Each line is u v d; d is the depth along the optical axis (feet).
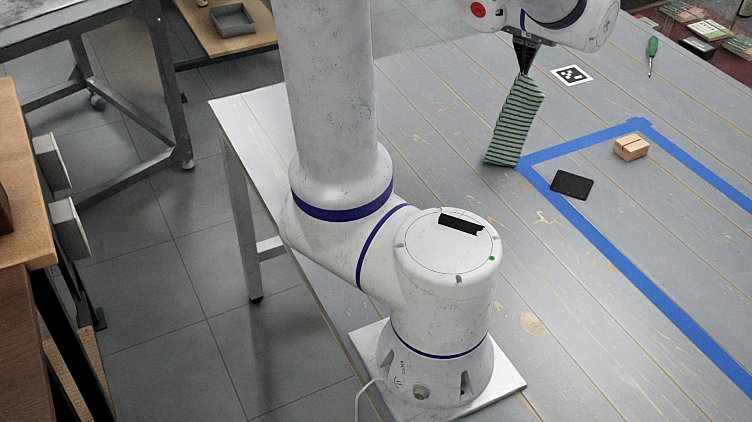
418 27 11.841
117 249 7.898
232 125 5.500
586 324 4.092
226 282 7.554
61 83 10.384
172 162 8.633
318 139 2.994
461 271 3.087
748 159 5.267
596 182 5.047
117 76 10.555
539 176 5.088
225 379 6.654
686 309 4.189
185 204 8.469
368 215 3.304
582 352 3.945
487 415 3.641
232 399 6.496
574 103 5.795
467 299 3.134
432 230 3.277
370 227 3.343
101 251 7.871
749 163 5.232
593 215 4.787
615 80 6.064
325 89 2.784
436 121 5.581
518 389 3.731
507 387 3.727
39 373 3.444
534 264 4.439
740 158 5.275
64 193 8.585
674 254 4.524
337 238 3.373
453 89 5.930
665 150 5.336
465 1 3.767
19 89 10.245
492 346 3.766
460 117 5.627
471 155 5.262
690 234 4.663
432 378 3.516
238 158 5.263
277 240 7.014
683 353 3.953
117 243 7.967
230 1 11.098
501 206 4.842
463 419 3.622
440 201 4.871
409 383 3.573
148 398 6.496
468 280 3.057
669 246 4.577
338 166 3.102
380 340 3.783
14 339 3.592
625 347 3.976
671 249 4.557
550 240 4.602
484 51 6.405
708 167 5.191
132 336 7.012
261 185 4.970
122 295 7.403
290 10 2.549
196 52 11.117
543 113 5.683
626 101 5.826
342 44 2.651
